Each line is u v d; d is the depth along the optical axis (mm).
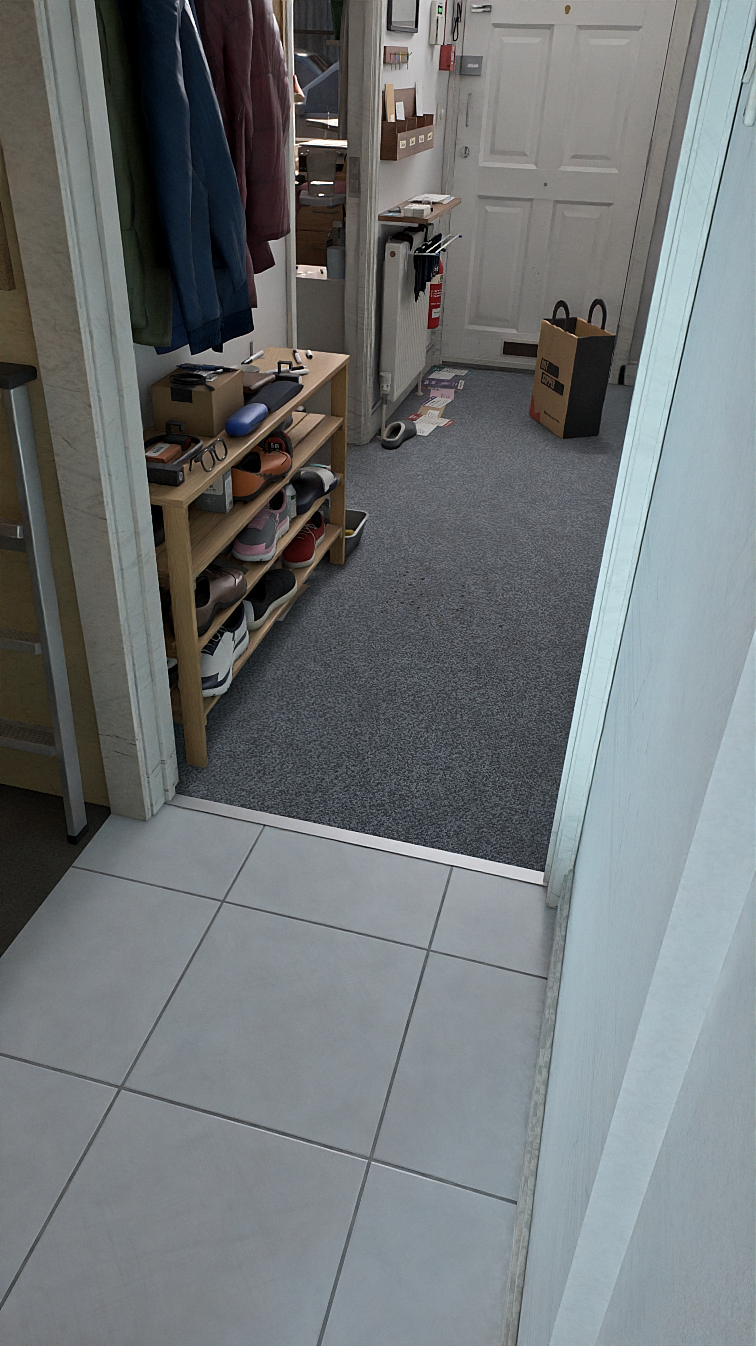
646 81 4125
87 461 1548
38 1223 1301
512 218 4538
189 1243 1284
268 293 2658
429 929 1749
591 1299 668
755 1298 334
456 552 3101
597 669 1505
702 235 1150
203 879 1838
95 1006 1590
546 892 1837
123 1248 1277
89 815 1983
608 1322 651
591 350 3892
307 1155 1387
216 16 1829
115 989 1619
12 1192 1334
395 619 2717
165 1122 1423
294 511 2506
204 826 1964
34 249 1383
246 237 2171
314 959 1684
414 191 4056
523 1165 1330
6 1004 1590
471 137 4406
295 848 1917
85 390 1481
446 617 2736
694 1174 460
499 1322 1217
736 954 448
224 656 2149
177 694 2128
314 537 2703
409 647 2589
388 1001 1614
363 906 1792
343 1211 1323
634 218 4399
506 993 1635
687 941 472
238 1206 1325
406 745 2217
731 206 897
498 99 4306
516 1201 1342
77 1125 1417
